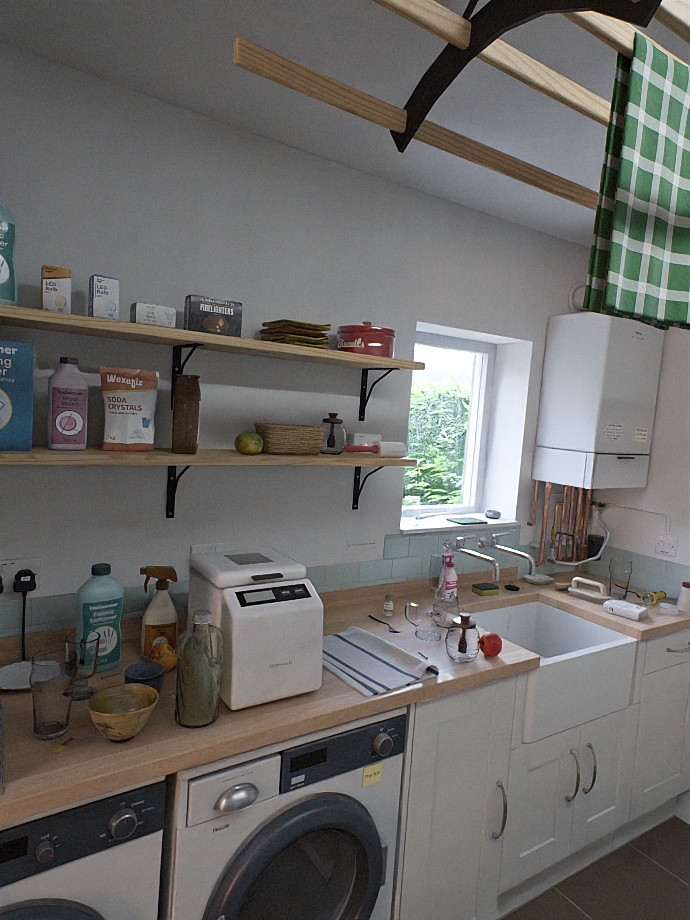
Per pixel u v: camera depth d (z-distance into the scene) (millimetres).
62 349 1568
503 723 1801
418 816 1642
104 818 1177
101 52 1434
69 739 1230
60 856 1140
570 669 1944
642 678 2214
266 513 1953
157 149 1643
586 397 2438
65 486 1610
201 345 1585
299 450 1787
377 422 2161
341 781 1478
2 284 1350
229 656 1369
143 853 1235
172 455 1539
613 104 795
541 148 1756
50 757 1174
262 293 1858
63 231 1540
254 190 1807
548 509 2650
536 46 1290
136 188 1624
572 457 2488
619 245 801
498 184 2040
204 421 1801
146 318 1532
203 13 1260
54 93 1499
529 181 1042
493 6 748
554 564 2825
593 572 2872
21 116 1467
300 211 1898
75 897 1170
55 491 1598
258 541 1948
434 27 750
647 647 2209
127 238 1625
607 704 2091
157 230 1665
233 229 1784
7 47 1439
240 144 1768
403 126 883
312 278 1948
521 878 1932
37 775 1120
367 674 1609
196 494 1813
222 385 1819
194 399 1579
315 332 1751
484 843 1811
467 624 1731
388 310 2131
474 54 779
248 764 1328
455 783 1722
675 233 869
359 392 2102
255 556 1600
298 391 1967
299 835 1369
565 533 2697
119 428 1536
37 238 1511
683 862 2305
